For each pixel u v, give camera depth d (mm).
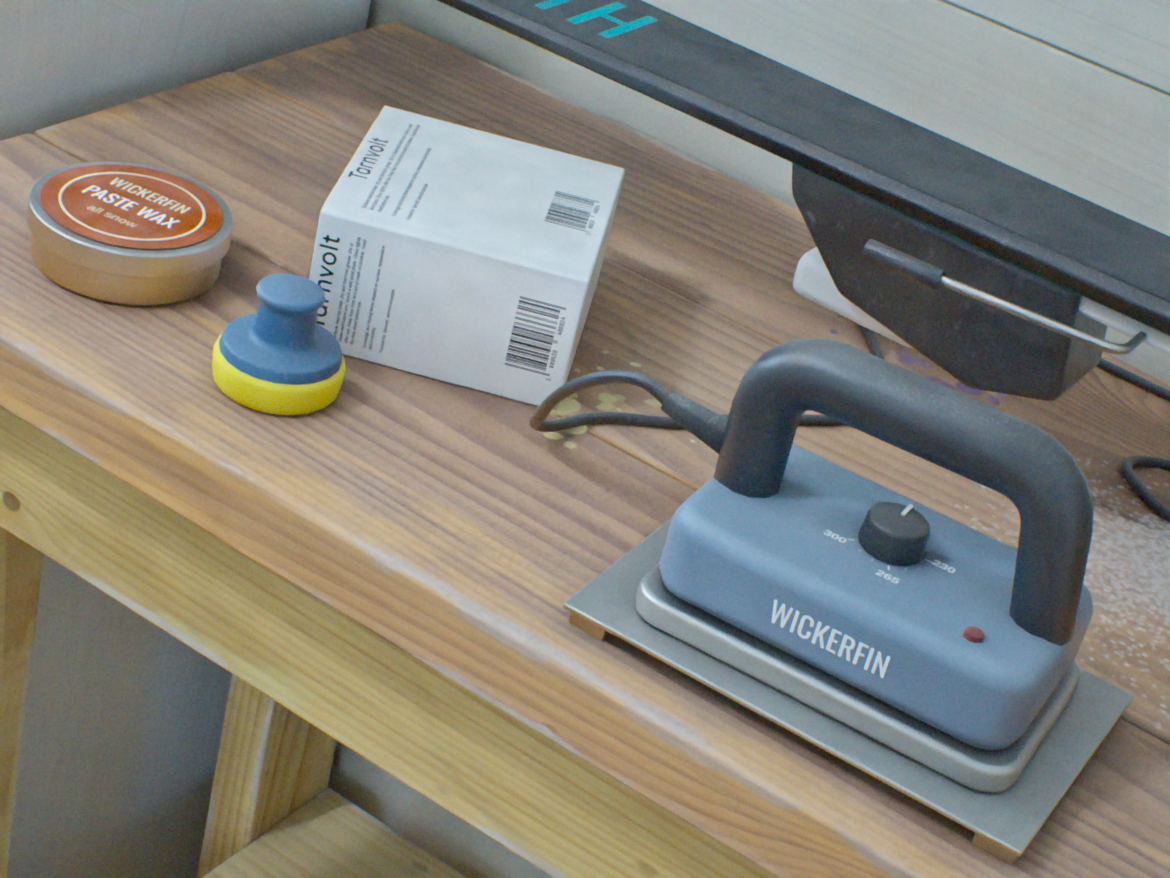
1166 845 794
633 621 821
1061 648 787
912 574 801
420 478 892
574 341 943
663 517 907
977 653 767
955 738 783
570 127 1231
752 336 1063
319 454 891
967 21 1131
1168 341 889
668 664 807
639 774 805
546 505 896
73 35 1108
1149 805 812
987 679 762
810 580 786
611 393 985
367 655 909
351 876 1487
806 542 804
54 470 978
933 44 1146
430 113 1205
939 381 1063
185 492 887
